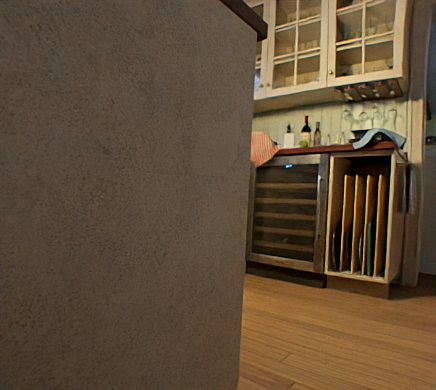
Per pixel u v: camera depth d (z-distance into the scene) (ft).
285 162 7.218
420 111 7.264
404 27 6.653
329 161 6.719
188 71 1.714
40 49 1.097
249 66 2.190
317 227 6.536
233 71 2.043
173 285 1.700
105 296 1.371
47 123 1.137
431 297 6.337
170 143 1.634
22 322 1.093
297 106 9.180
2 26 1.014
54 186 1.173
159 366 1.643
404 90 7.361
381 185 6.374
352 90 7.424
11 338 1.066
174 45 1.622
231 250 2.121
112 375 1.409
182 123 1.697
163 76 1.575
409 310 5.411
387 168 7.705
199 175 1.826
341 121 8.454
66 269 1.225
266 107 9.421
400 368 3.292
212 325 1.992
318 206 6.534
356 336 4.188
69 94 1.197
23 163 1.078
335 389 2.864
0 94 1.007
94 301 1.329
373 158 7.101
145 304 1.552
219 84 1.934
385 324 4.680
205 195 1.877
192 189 1.784
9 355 1.065
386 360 3.477
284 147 7.892
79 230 1.263
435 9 7.344
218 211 1.986
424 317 5.037
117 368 1.431
